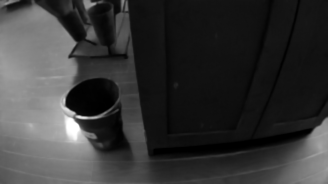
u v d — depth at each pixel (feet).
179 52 1.302
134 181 1.917
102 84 2.189
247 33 1.230
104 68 3.391
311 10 1.084
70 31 3.427
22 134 2.295
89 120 1.723
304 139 2.162
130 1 1.048
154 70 1.351
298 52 1.304
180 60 1.341
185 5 1.104
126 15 5.165
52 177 1.876
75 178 1.903
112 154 2.161
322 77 1.515
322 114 1.851
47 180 1.836
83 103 2.204
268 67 1.382
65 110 1.698
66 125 2.461
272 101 1.619
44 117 2.553
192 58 1.336
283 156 2.026
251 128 1.842
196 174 1.966
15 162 1.940
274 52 1.300
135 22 1.129
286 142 2.169
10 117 2.512
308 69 1.445
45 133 2.343
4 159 1.937
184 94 1.536
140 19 1.120
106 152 2.179
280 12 1.108
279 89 1.533
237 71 1.423
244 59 1.359
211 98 1.580
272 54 1.310
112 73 3.280
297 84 1.546
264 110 1.694
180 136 1.835
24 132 2.324
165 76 1.387
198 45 1.275
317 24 1.176
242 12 1.138
